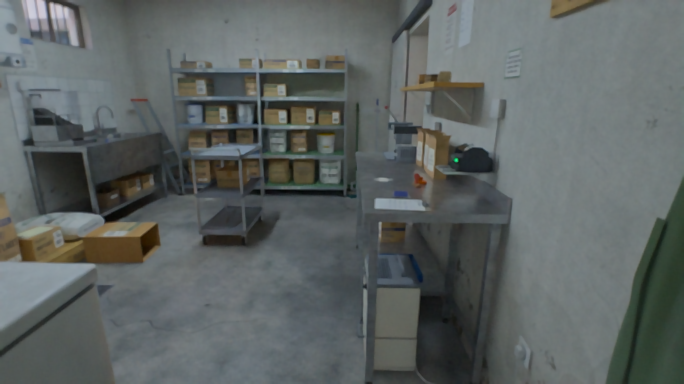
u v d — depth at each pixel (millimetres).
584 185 996
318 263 2996
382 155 2920
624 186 850
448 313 2186
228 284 2647
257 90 4624
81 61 4084
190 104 4778
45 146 3334
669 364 646
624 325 766
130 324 2165
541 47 1226
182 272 2820
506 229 1485
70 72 3922
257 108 5197
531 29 1293
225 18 4885
